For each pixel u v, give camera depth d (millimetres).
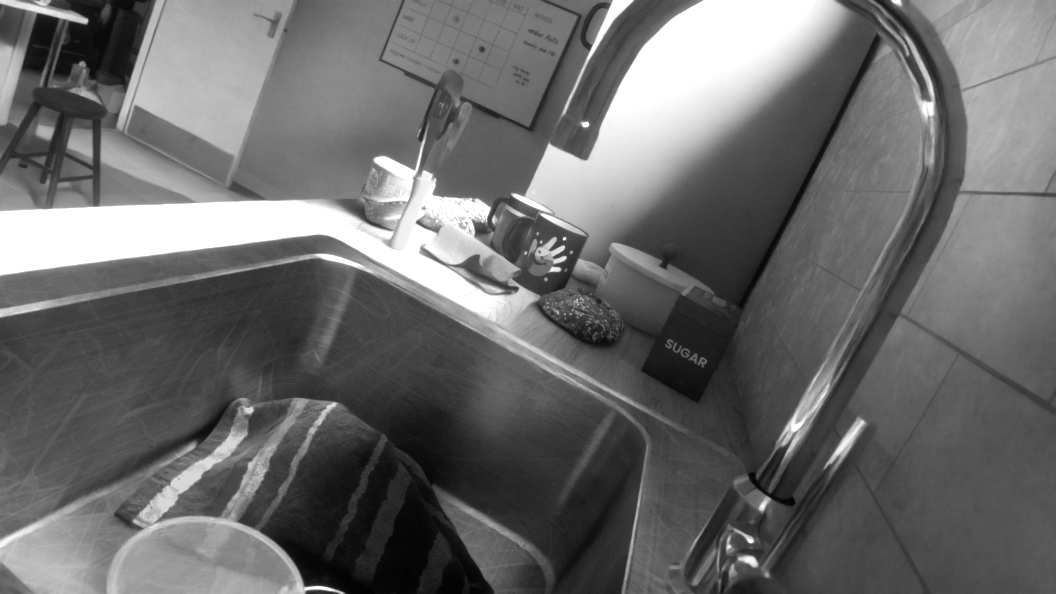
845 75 1061
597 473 603
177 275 462
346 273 662
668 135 1148
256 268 547
